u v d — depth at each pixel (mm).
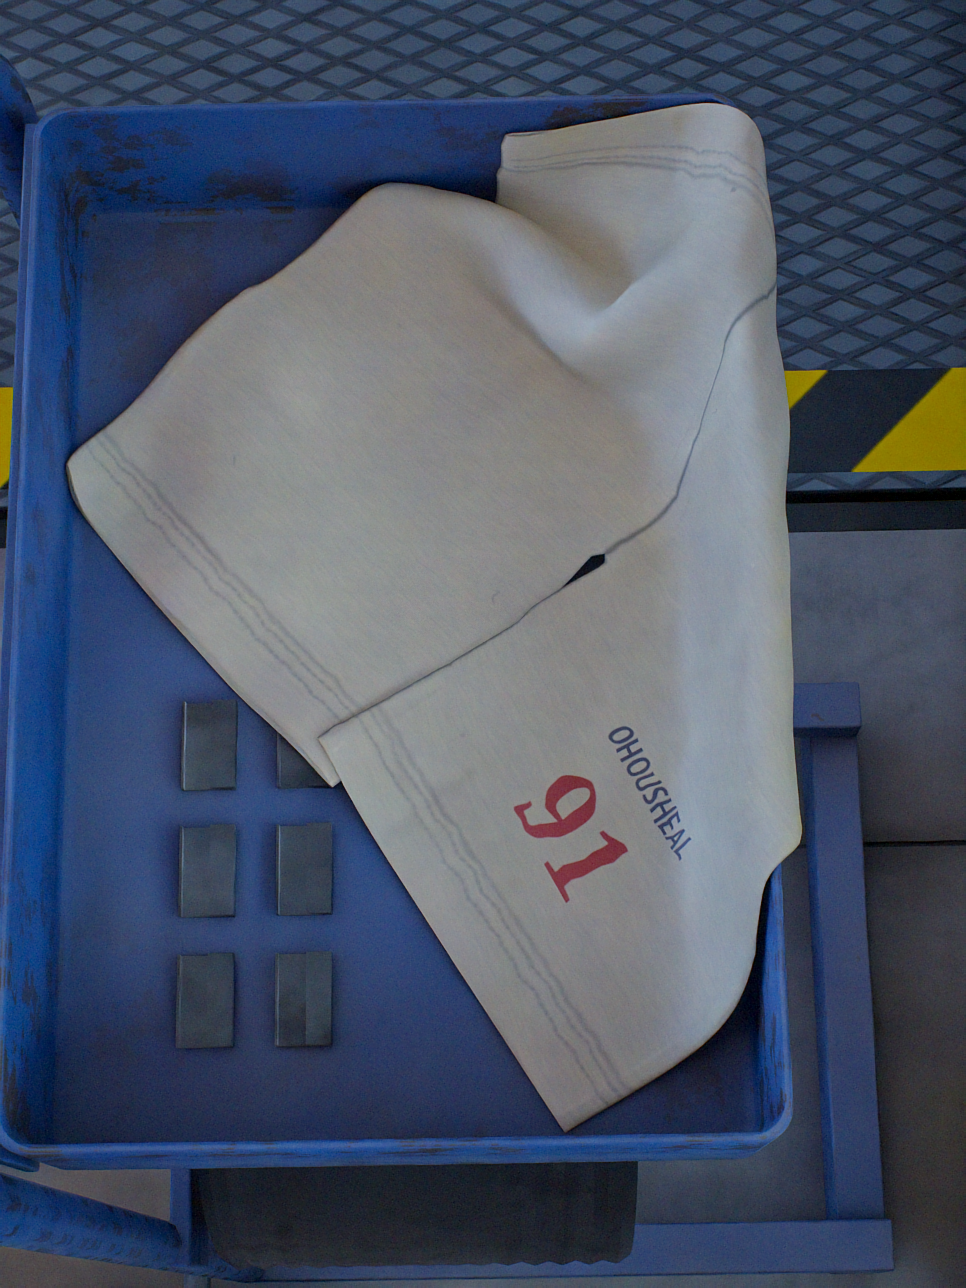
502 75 1698
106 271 792
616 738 741
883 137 1679
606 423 771
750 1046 715
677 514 757
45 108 1696
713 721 720
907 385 1625
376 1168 979
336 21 1712
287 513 755
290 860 732
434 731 742
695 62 1698
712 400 722
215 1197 989
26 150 741
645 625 752
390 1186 986
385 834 733
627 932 724
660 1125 710
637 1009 717
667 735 739
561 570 756
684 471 751
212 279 790
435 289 784
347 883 732
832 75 1694
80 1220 798
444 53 1704
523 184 777
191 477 760
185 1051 718
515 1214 1002
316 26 1712
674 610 752
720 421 710
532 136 745
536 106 734
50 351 739
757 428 698
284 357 770
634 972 720
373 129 746
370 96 1695
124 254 793
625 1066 712
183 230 795
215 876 727
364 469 766
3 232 1669
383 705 742
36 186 727
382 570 758
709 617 733
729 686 700
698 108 732
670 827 731
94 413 777
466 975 721
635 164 757
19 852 678
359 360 778
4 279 1659
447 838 733
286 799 740
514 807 735
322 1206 996
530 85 1695
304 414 766
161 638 755
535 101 732
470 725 743
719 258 712
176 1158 664
